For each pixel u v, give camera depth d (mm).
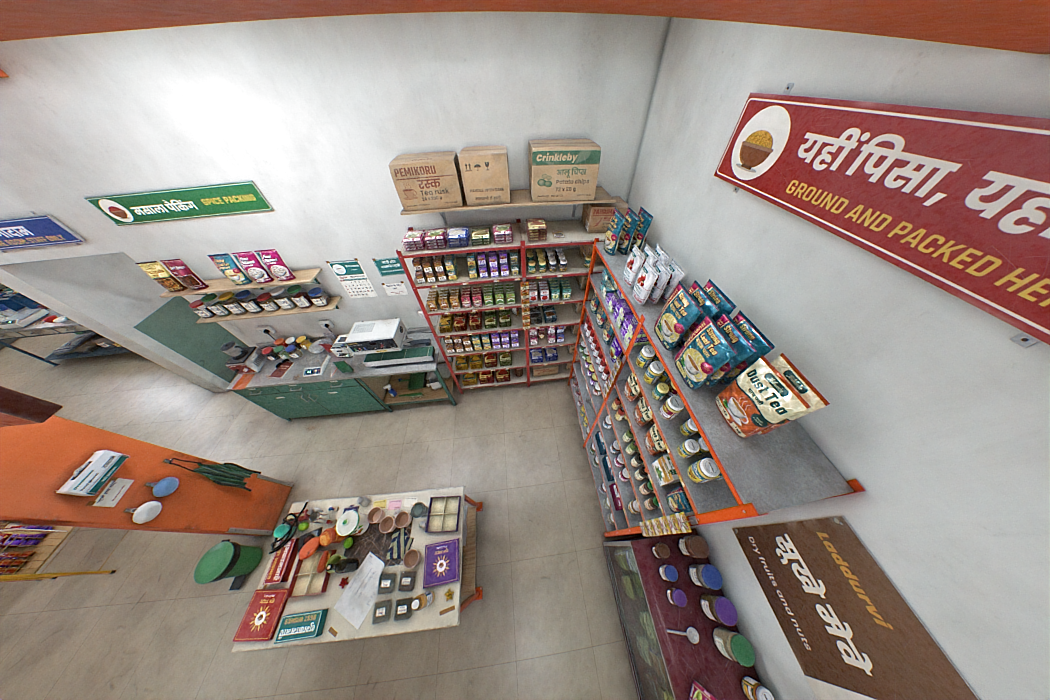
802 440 821
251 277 1915
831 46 657
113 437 1333
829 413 772
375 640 1753
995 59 422
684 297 982
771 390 714
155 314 2627
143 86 1174
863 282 662
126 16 224
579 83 1428
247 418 2977
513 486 2500
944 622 543
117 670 1594
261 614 1285
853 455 714
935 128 493
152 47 1087
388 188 1725
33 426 1082
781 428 852
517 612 1868
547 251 2099
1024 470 437
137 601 1843
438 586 1404
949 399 526
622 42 1311
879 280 629
